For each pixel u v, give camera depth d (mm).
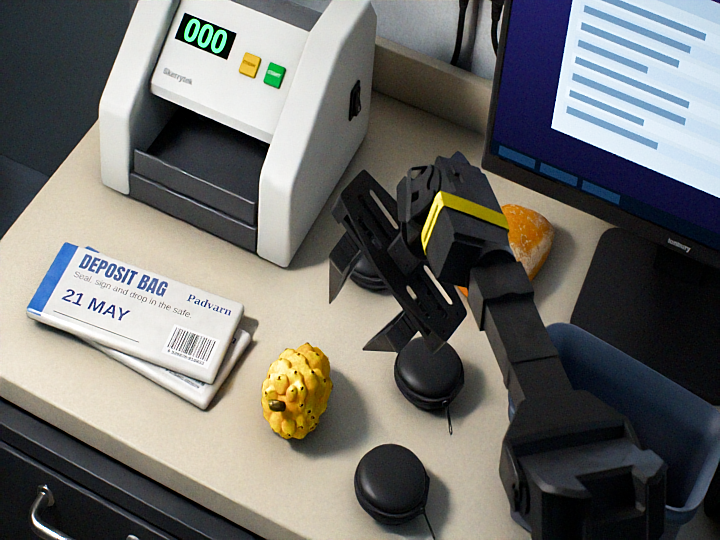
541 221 1661
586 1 1460
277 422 1428
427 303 1280
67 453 1469
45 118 2388
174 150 1695
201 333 1513
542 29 1496
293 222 1593
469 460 1459
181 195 1642
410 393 1485
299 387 1412
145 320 1518
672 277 1656
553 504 915
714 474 1408
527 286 1100
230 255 1635
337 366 1532
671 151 1489
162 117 1713
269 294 1598
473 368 1548
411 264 1267
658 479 914
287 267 1630
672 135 1481
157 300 1540
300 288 1608
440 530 1395
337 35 1609
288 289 1606
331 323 1575
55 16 2265
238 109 1618
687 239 1526
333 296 1357
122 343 1493
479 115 1814
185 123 1732
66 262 1567
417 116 1841
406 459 1406
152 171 1648
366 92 1741
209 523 1426
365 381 1521
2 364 1490
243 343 1527
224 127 1733
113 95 1631
